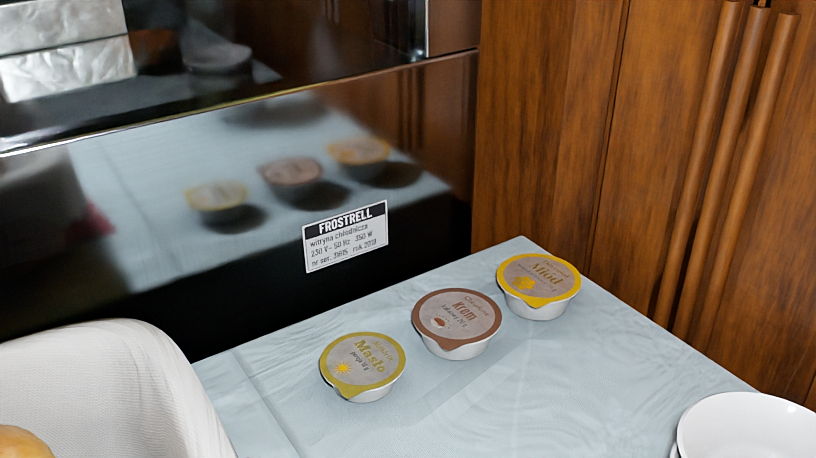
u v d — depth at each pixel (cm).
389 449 37.0
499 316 43.3
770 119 39.1
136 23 57.5
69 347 31.9
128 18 58.9
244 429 38.3
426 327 42.5
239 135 43.3
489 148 62.5
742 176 41.1
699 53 41.8
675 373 41.7
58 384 32.1
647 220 49.0
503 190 62.6
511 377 41.6
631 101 47.2
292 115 44.7
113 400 32.5
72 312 42.2
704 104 41.9
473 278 50.2
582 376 41.6
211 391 40.8
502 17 56.0
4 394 31.2
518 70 56.2
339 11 60.3
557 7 50.6
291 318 52.1
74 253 40.7
